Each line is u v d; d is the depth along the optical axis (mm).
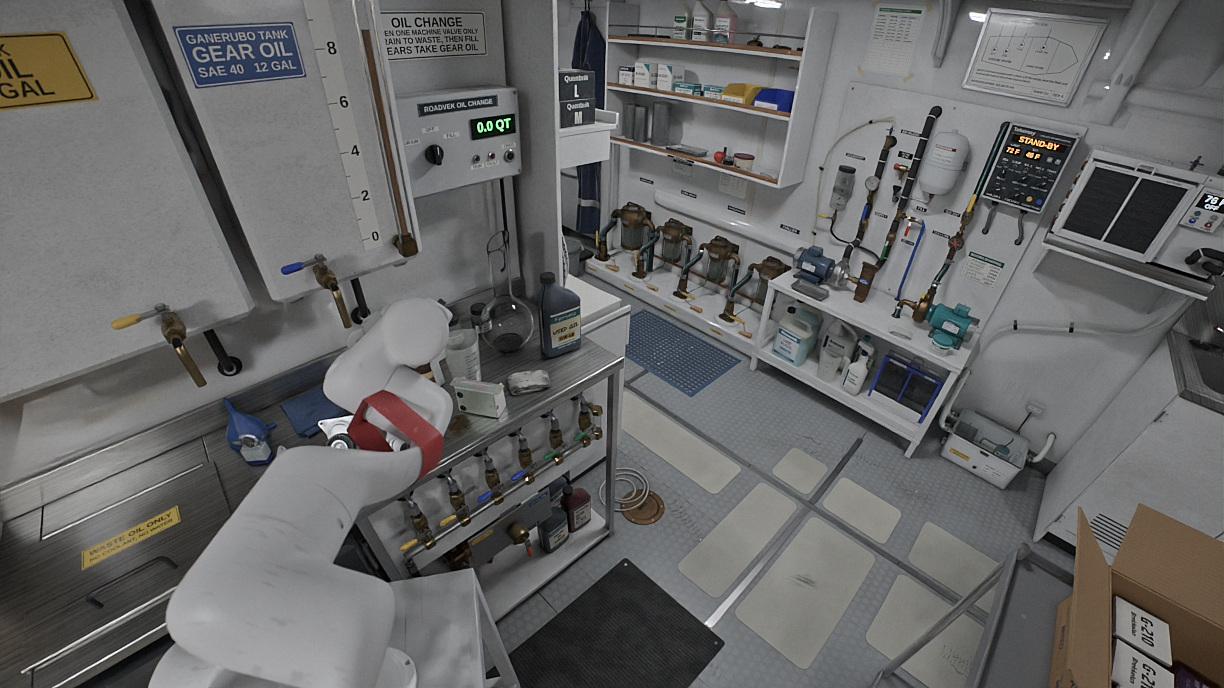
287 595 274
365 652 284
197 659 390
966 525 1894
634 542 1814
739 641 1510
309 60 630
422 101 942
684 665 1441
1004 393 2142
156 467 907
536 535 1759
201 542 774
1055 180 1606
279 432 1018
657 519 1901
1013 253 1873
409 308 480
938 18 1708
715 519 1912
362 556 983
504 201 1284
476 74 1099
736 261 2847
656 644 1494
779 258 2774
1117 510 1529
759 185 2654
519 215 1422
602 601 1609
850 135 2161
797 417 2421
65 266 529
